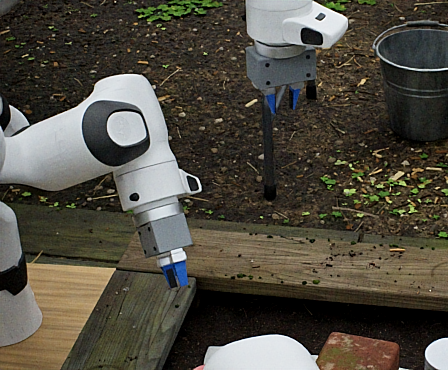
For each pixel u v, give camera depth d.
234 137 3.598
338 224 3.185
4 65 4.066
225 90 3.871
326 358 1.708
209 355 1.821
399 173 3.399
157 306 1.815
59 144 1.588
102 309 1.809
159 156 1.661
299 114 3.720
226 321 1.898
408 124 3.535
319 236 3.129
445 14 4.368
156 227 1.644
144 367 1.690
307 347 1.838
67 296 2.228
